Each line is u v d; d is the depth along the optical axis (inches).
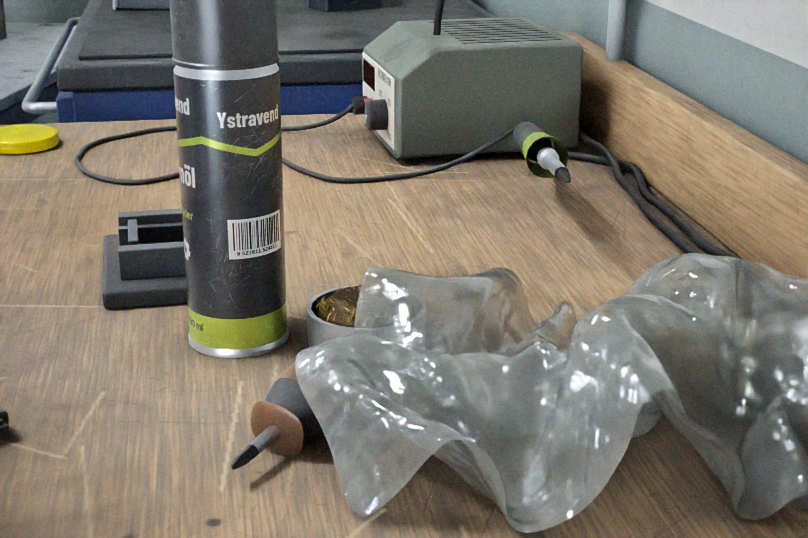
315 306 25.09
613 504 19.35
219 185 23.18
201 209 23.47
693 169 32.44
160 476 20.10
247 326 24.24
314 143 40.13
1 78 66.61
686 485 19.90
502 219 32.77
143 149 39.34
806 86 28.26
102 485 19.83
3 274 28.77
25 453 20.80
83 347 24.90
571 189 35.38
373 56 39.68
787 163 27.86
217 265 23.76
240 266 23.78
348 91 45.24
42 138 38.88
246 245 23.67
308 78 44.67
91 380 23.46
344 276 28.73
